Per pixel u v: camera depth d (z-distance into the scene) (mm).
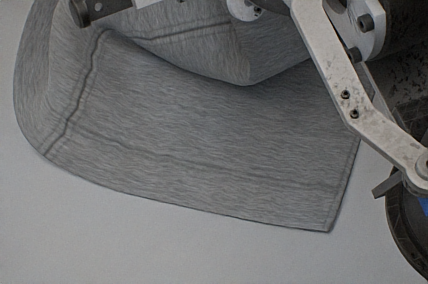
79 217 604
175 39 602
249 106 626
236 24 575
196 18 597
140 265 594
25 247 597
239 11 470
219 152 615
